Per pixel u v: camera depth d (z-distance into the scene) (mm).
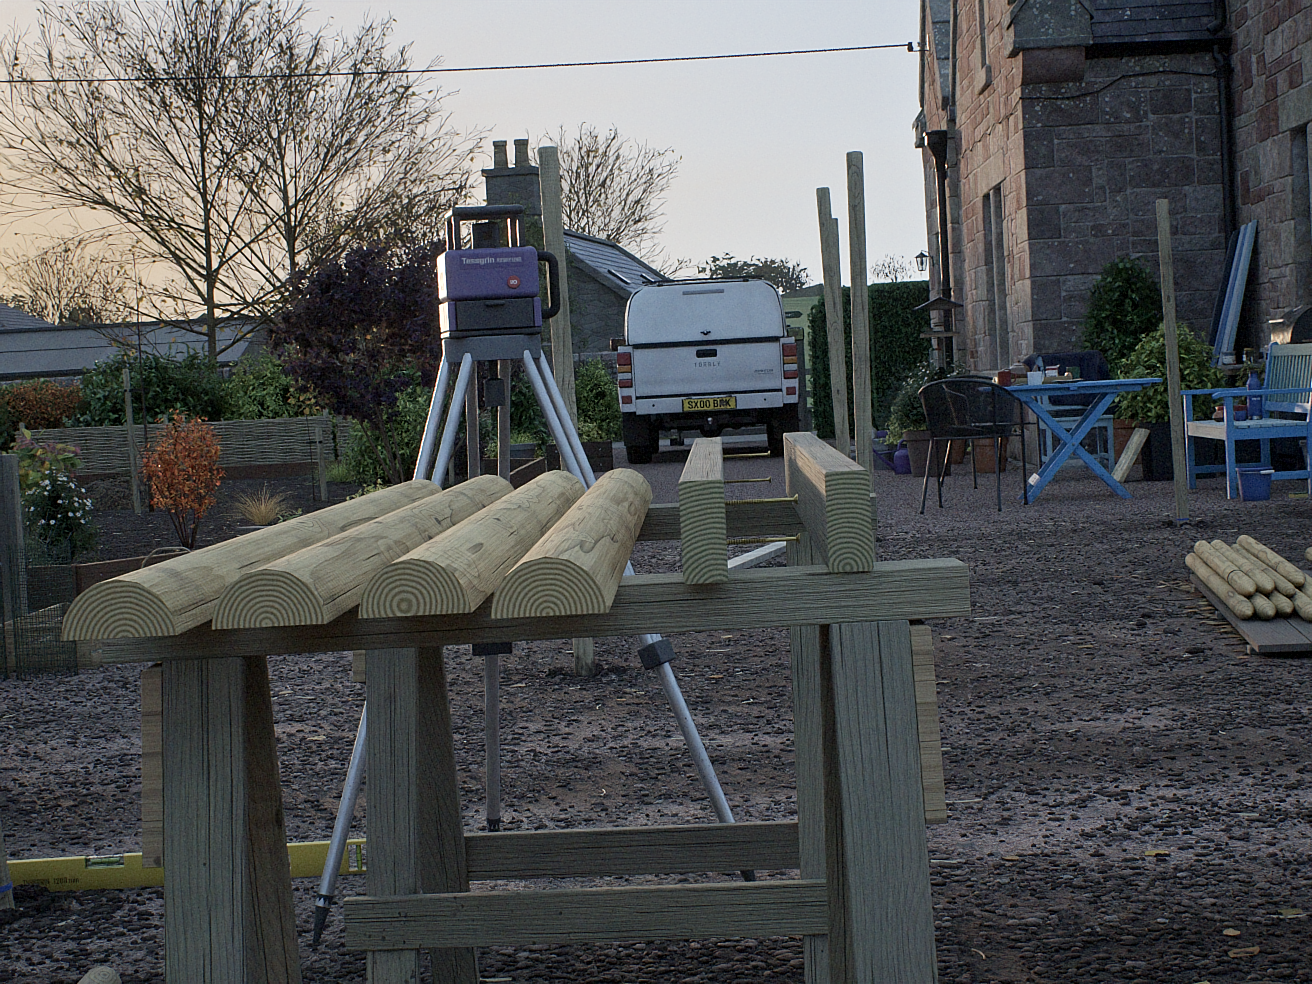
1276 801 4905
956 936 3908
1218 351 19660
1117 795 5061
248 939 2090
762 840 3652
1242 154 19775
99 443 28298
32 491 14074
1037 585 9806
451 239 4363
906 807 2099
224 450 28373
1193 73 20095
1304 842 4499
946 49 26085
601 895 3238
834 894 2346
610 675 7515
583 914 3241
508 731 6473
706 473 2254
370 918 3264
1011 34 20090
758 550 12075
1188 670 6980
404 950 3267
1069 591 9443
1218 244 20177
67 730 7012
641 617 2159
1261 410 15401
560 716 6704
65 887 4656
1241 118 19746
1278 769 5277
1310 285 18218
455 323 4251
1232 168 20000
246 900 2091
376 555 2293
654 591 2158
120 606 1910
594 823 5075
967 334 25549
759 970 3757
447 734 3604
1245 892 4097
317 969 3898
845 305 30897
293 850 4672
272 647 2157
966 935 3911
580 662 7593
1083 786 5176
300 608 1936
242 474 28089
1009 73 20883
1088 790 5144
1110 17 20244
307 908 4398
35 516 14155
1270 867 4301
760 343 25095
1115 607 8800
